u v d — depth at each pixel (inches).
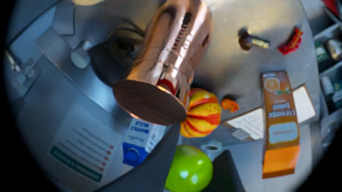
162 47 6.66
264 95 11.19
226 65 13.55
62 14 14.08
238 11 10.07
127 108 6.91
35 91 12.60
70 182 10.76
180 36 7.28
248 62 12.70
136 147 13.06
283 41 10.37
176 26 7.55
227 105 17.03
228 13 10.40
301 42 9.79
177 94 5.39
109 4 12.13
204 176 2.29
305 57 10.47
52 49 15.36
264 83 12.03
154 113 6.51
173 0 9.40
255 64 12.63
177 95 5.37
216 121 13.49
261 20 9.94
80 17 13.82
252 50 11.82
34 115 11.42
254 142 24.48
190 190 2.13
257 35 10.83
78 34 15.60
